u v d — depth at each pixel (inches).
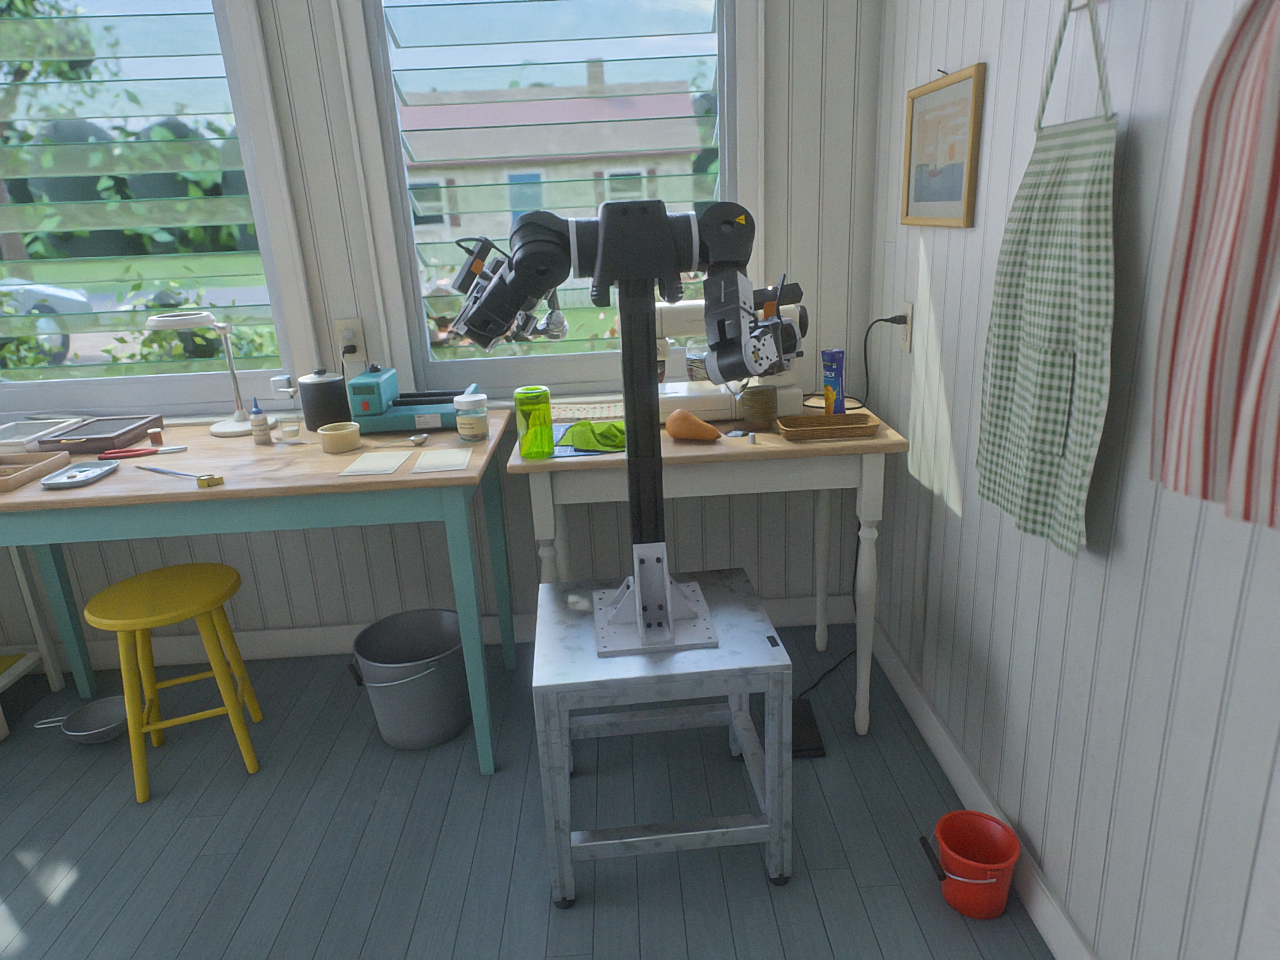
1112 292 42.43
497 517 86.89
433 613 86.10
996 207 58.34
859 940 57.11
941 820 60.37
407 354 87.75
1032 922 57.95
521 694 87.94
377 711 79.50
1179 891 43.01
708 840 60.09
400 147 82.71
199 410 89.72
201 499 64.98
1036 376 48.78
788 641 95.66
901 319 76.54
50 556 86.74
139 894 64.65
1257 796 37.20
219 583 75.78
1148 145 41.90
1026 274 49.77
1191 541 40.27
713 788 72.34
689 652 58.14
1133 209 43.29
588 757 77.27
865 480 70.29
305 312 85.87
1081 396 44.85
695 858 64.79
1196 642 40.38
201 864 67.21
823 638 92.54
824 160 83.80
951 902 59.21
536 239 52.23
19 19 79.44
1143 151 42.30
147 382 89.06
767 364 53.36
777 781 58.96
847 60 81.12
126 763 80.48
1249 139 32.60
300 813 72.20
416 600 97.20
